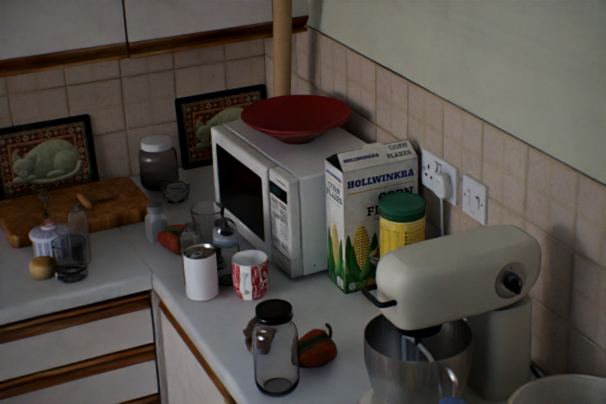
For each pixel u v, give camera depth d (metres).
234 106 3.383
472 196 2.412
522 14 2.148
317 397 2.250
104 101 3.221
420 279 1.973
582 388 2.067
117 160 3.300
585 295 2.124
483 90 2.323
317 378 2.313
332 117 2.846
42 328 2.704
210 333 2.492
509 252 2.038
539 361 2.315
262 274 2.597
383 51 2.693
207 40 2.970
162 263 2.812
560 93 2.086
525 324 2.118
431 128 2.537
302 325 2.510
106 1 2.809
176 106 3.309
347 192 2.535
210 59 3.312
